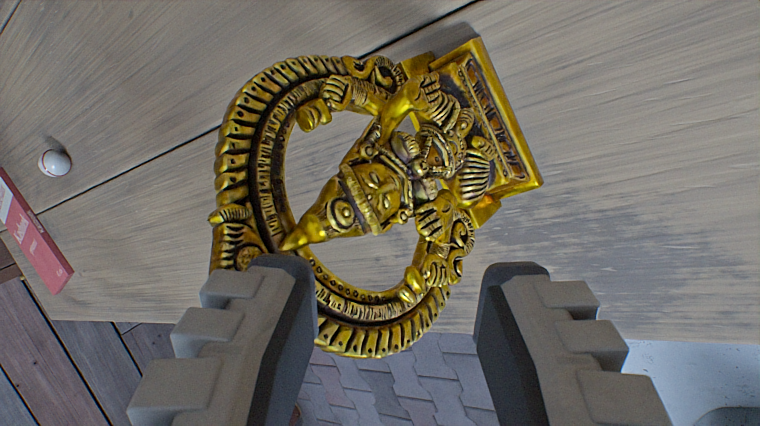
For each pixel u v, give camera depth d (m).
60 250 0.593
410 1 0.199
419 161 0.148
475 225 0.196
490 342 0.096
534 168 0.193
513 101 0.191
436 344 1.510
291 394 0.091
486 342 0.099
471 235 0.192
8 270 0.759
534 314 0.089
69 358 1.857
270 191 0.133
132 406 0.071
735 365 0.347
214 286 0.093
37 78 0.431
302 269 0.099
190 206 0.370
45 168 0.445
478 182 0.168
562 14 0.168
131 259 0.479
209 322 0.085
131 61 0.335
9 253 0.759
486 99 0.184
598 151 0.180
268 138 0.135
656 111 0.164
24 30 0.407
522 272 0.098
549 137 0.189
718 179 0.162
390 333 0.153
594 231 0.194
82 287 0.604
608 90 0.170
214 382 0.075
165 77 0.320
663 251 0.182
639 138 0.171
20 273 0.769
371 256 0.276
